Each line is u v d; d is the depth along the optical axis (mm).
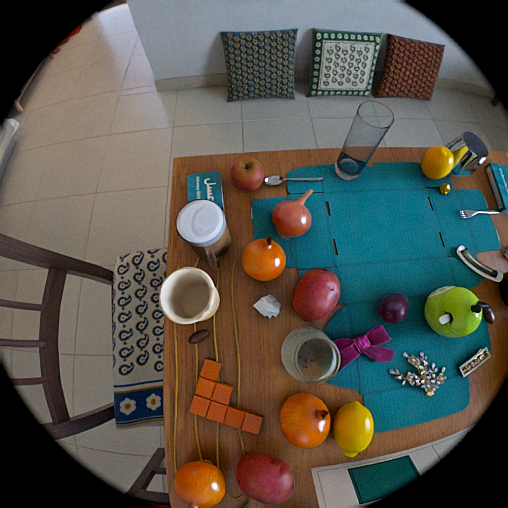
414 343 415
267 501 292
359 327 426
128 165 1447
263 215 499
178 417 383
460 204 507
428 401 381
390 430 369
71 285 1207
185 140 1502
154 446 969
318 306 378
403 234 483
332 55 1377
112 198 1373
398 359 407
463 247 466
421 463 308
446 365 400
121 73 1748
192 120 1557
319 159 547
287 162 544
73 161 1470
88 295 1190
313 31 1315
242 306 443
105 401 1028
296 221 421
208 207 393
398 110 1590
